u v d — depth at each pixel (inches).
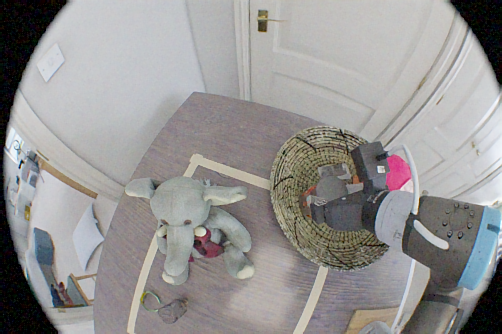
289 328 9.65
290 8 13.69
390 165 10.41
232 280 11.85
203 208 8.27
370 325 8.08
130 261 11.51
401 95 16.98
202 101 21.15
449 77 7.24
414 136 21.25
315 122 19.69
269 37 19.21
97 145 13.75
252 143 17.92
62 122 6.93
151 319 8.83
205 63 27.45
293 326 9.74
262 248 13.21
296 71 23.48
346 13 11.13
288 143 15.26
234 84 30.89
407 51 10.55
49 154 5.74
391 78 16.03
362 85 20.01
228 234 11.24
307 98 27.80
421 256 2.56
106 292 8.89
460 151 13.81
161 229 7.74
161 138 18.22
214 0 14.11
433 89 11.26
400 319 23.04
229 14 16.52
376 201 5.59
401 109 19.08
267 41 20.00
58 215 33.94
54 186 40.63
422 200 3.34
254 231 13.86
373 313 9.04
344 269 10.12
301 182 15.64
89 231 31.90
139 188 7.09
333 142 17.05
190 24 18.91
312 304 10.74
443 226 2.00
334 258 11.41
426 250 2.38
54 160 6.81
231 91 33.04
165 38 16.53
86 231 31.23
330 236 13.32
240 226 11.74
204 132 18.56
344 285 11.38
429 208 2.83
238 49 22.25
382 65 15.09
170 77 22.69
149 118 22.36
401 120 20.16
